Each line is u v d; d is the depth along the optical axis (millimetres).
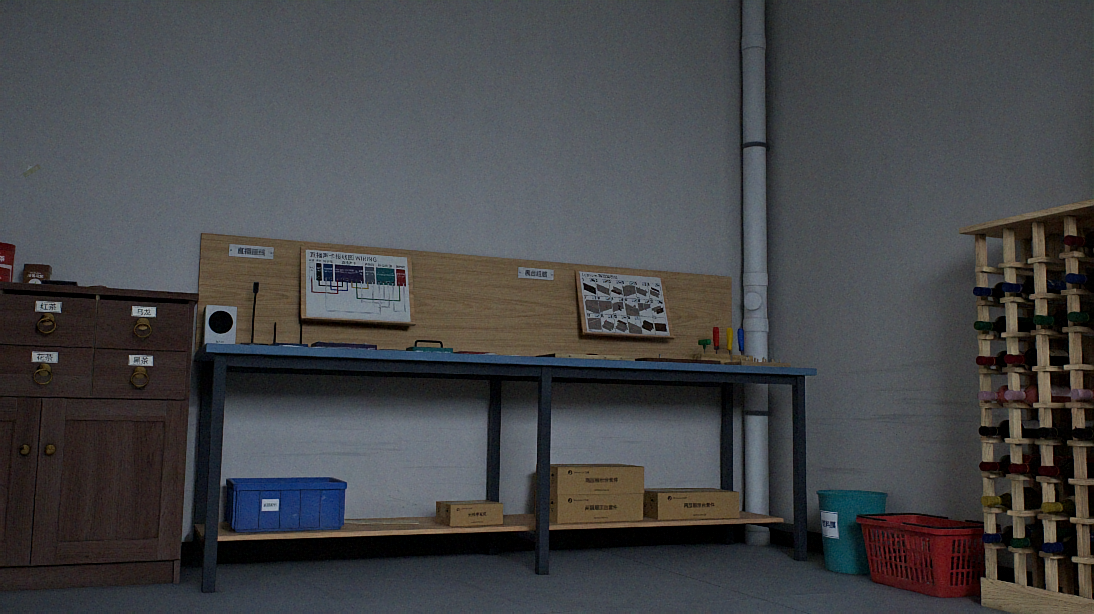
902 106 3957
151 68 3775
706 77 4789
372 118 4104
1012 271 3109
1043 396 2957
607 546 4333
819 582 3502
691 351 4590
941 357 3689
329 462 3902
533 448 4251
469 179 4250
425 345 4084
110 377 3224
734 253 4758
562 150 4441
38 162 3589
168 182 3761
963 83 3666
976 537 3274
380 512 3964
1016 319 3096
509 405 4226
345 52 4084
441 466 4082
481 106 4304
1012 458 3047
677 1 4763
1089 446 3031
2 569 3085
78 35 3683
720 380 3955
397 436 4020
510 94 4365
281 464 3829
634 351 4471
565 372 3688
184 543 3653
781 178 4683
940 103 3767
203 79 3848
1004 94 3487
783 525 4133
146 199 3724
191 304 3361
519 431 4233
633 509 3983
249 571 3539
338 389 3943
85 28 3695
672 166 4664
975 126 3601
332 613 2826
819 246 4391
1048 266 3150
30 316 3148
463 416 4140
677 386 4563
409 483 4022
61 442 3149
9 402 3102
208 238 3782
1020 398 2992
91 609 2827
